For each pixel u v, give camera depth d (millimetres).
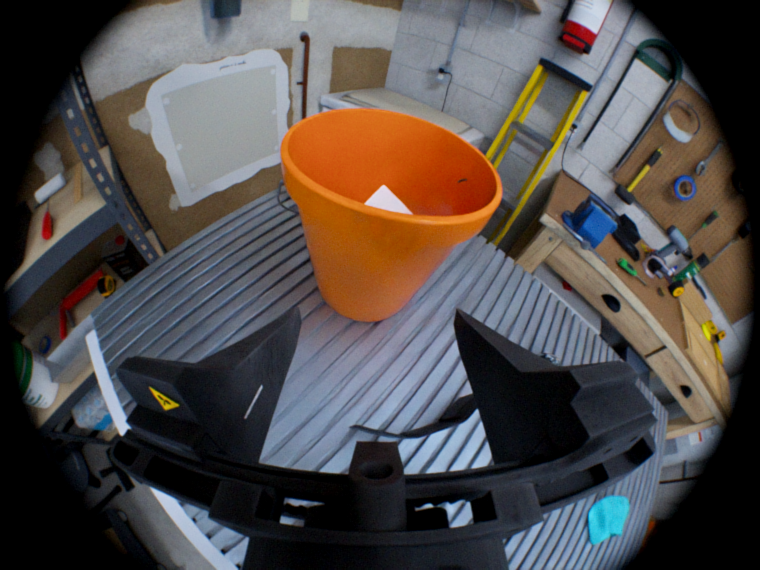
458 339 119
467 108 1152
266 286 441
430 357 423
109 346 300
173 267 420
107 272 657
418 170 393
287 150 223
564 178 920
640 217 827
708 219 499
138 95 460
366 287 314
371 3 801
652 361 627
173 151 713
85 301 570
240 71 697
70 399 393
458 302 514
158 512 577
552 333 499
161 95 528
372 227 201
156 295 386
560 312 540
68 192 333
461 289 519
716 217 461
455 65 1021
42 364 336
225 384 65
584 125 808
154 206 782
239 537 214
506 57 838
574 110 705
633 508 259
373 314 400
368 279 295
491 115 1094
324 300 439
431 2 820
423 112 1050
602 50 530
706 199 498
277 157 1177
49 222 257
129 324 333
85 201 330
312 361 395
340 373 381
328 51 905
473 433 357
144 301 366
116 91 386
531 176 1076
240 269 449
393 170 408
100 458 593
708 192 477
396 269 272
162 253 762
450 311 485
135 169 620
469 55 939
